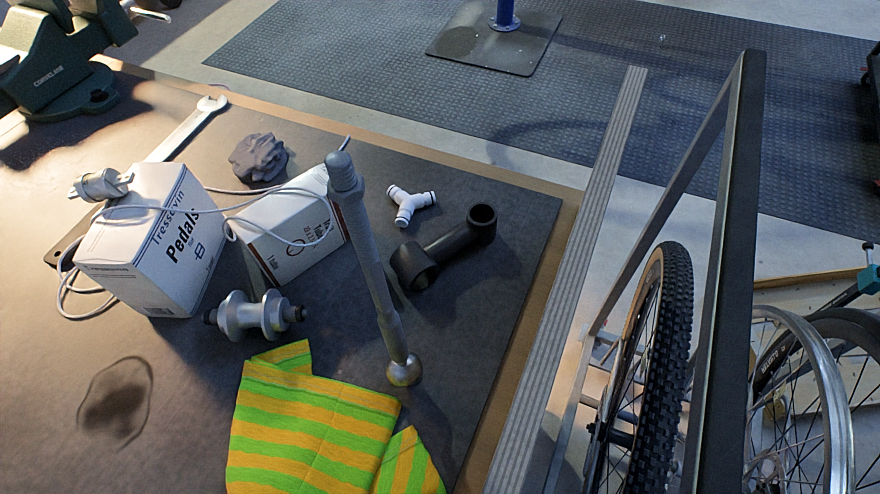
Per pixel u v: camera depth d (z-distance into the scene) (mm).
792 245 1524
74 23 706
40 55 644
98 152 644
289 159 625
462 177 596
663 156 1776
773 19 2323
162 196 440
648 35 2267
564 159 1784
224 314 432
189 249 475
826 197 1636
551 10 2430
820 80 2023
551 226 546
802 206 1615
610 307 1082
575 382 1149
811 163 1733
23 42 637
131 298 452
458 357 454
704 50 2177
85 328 485
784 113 1901
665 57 2155
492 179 593
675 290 550
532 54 2181
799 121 1872
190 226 476
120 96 713
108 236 414
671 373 477
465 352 457
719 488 277
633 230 1579
